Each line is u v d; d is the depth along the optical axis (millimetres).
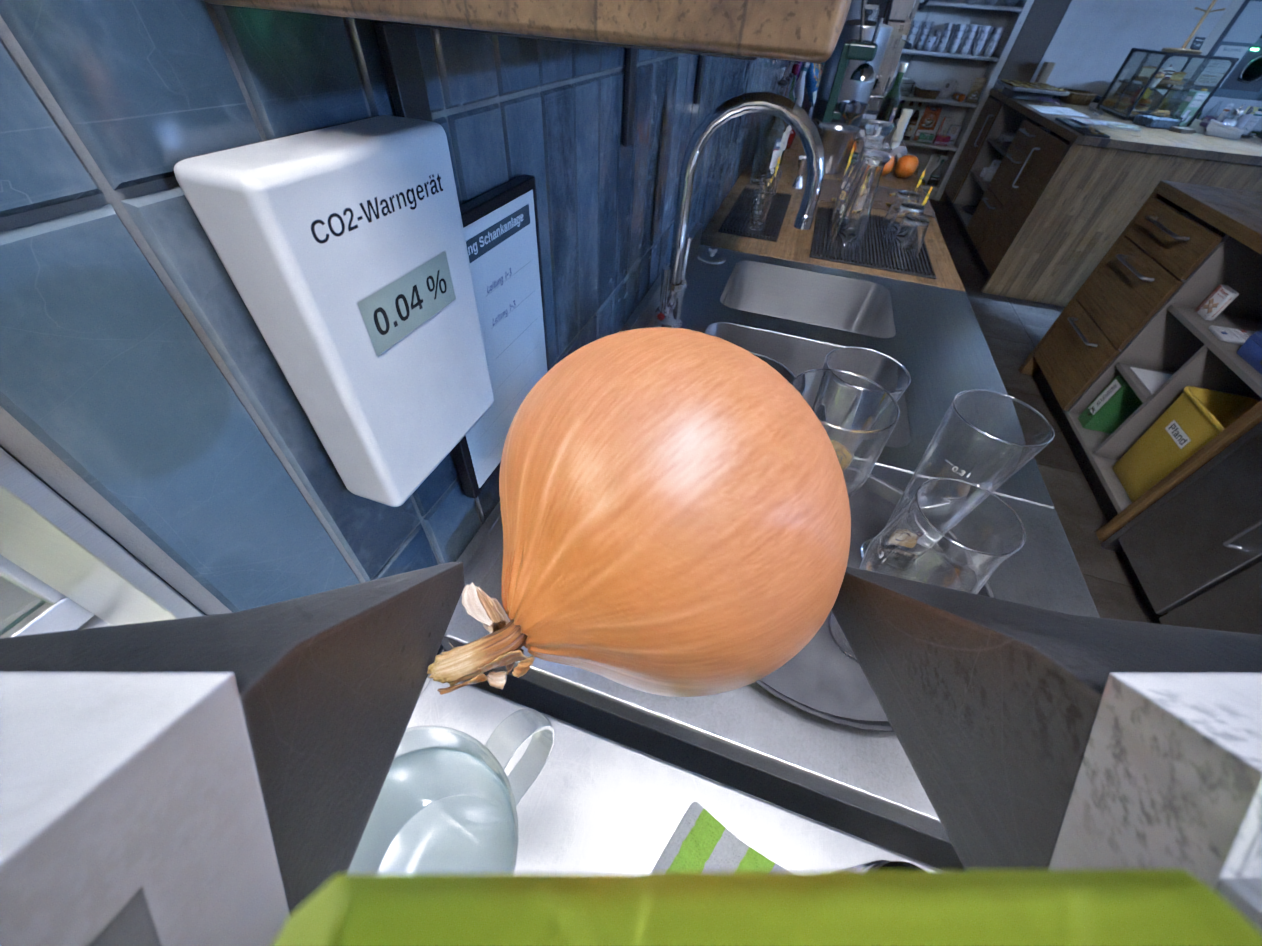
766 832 358
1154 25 3777
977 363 864
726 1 123
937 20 4321
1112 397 1954
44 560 227
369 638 66
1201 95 2982
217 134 183
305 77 209
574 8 134
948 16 4285
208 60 174
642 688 87
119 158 159
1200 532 1414
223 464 219
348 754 61
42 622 295
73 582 245
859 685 436
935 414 746
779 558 70
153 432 189
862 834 446
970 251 3904
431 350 276
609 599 73
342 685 60
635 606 72
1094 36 3909
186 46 168
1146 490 1707
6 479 154
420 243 245
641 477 69
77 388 164
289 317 201
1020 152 3332
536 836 348
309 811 54
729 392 74
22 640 52
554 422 78
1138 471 1760
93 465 174
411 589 79
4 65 132
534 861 338
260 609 65
